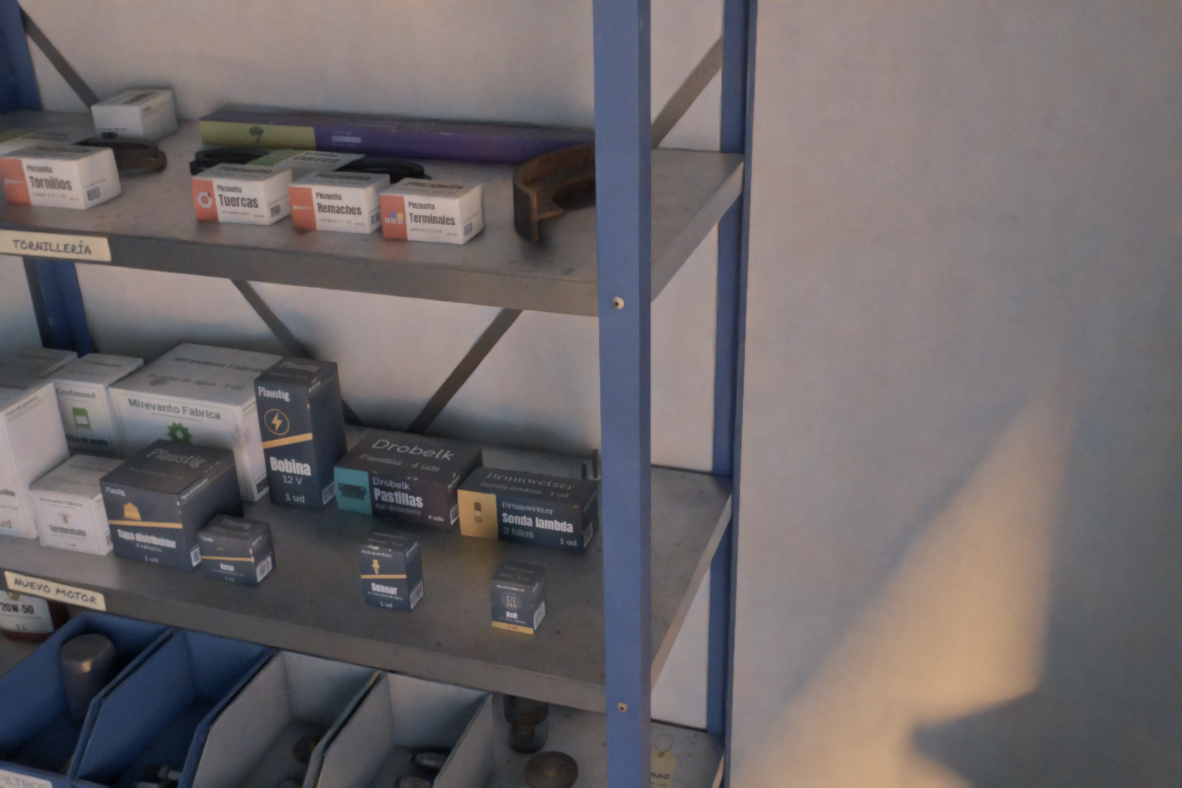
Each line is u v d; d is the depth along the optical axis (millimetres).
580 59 1378
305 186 1105
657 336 1489
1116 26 1191
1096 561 1425
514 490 1378
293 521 1448
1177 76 1192
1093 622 1458
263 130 1409
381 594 1274
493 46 1405
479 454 1475
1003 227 1303
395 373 1640
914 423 1427
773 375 1461
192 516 1342
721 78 1335
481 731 1583
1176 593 1409
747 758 1715
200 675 1765
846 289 1387
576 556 1365
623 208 949
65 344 1775
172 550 1349
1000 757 1578
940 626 1528
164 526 1338
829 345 1422
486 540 1400
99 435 1544
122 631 1779
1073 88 1226
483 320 1561
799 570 1561
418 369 1625
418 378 1631
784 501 1527
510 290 1015
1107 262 1284
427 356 1611
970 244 1322
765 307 1428
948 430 1417
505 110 1432
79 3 1562
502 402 1603
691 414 1519
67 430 1556
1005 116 1257
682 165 1306
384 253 1055
